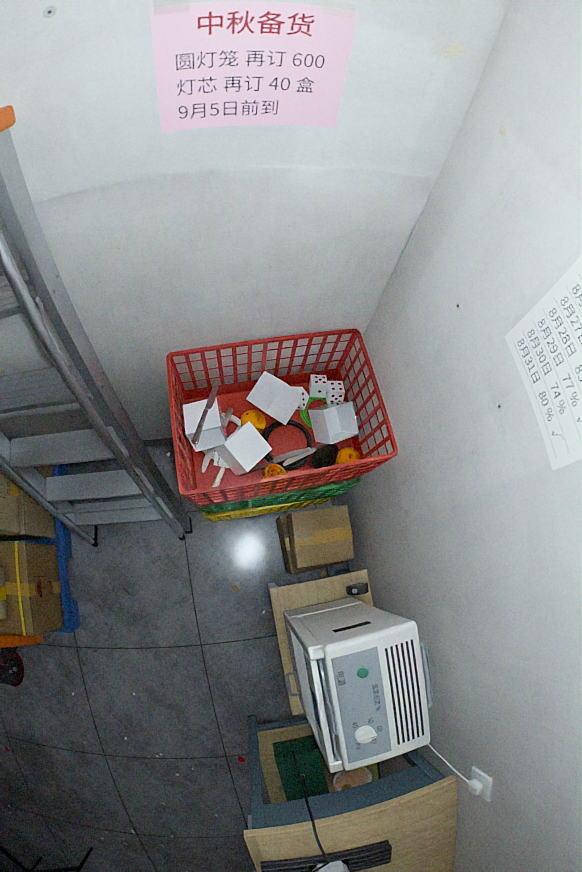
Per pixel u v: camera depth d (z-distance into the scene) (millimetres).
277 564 1505
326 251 715
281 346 984
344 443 1144
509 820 269
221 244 653
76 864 575
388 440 892
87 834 751
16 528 1058
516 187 370
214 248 659
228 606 1417
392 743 531
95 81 303
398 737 536
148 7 223
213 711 1216
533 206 352
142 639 1319
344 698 575
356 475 1047
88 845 702
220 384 1207
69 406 658
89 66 278
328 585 1176
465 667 586
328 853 400
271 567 1498
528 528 448
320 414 1042
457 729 569
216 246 655
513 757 356
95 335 830
